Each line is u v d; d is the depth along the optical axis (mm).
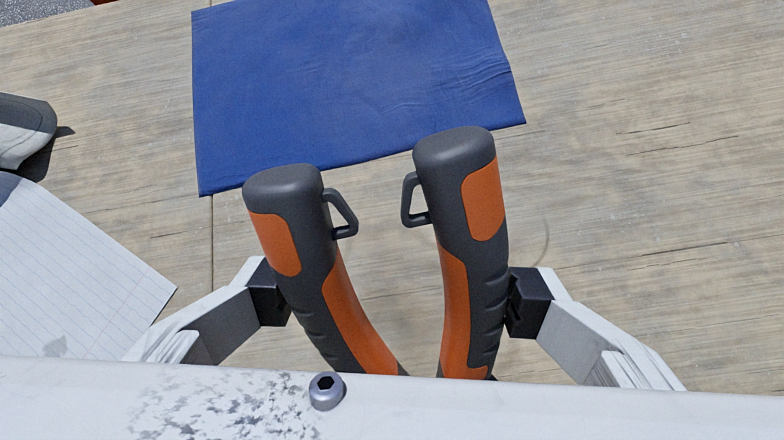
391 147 238
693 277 196
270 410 51
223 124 259
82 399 52
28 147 259
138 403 52
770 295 190
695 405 53
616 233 207
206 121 261
